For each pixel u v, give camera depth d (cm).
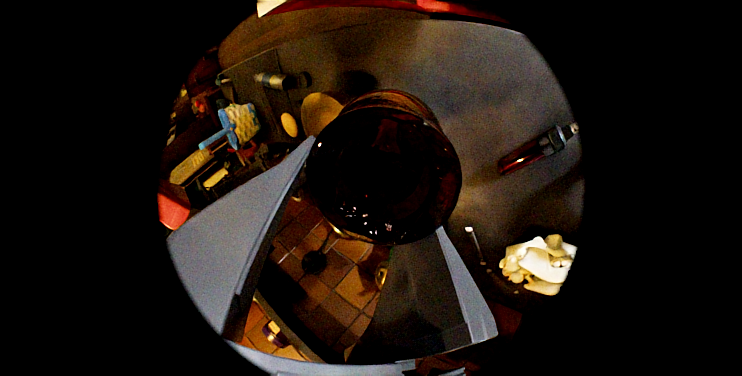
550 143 13.9
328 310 45.0
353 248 58.5
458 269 6.9
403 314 7.7
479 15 50.1
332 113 23.1
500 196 24.0
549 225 20.3
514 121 17.2
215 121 142.2
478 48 14.9
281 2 20.4
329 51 26.2
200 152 114.7
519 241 25.7
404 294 8.2
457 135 23.1
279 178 5.4
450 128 23.2
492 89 16.8
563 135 12.7
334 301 46.9
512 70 14.1
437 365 31.4
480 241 31.8
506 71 14.6
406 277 8.6
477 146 22.2
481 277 38.1
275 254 58.7
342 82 29.0
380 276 36.2
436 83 20.5
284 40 147.4
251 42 177.9
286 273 53.6
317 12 109.1
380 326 8.5
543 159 17.0
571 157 14.0
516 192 21.9
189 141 126.7
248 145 83.0
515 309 36.8
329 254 57.7
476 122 20.4
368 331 9.1
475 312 5.6
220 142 142.7
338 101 22.3
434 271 7.3
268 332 31.4
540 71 12.0
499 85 16.0
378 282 36.5
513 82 14.8
